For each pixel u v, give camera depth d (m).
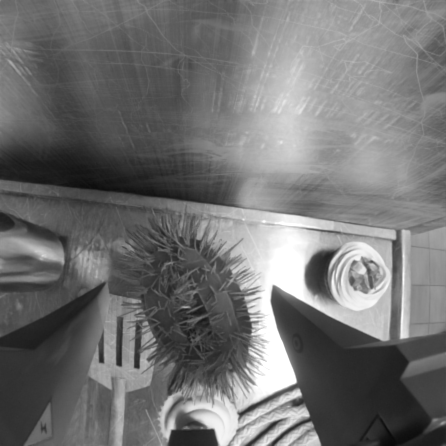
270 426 0.225
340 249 0.240
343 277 0.224
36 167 0.261
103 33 0.097
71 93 0.139
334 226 0.267
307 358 0.090
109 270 0.241
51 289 0.228
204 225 0.262
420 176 0.197
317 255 0.270
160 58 0.114
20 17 0.088
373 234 0.271
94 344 0.096
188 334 0.117
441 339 0.054
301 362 0.094
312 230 0.268
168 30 0.097
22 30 0.093
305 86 0.125
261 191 0.283
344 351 0.071
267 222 0.260
